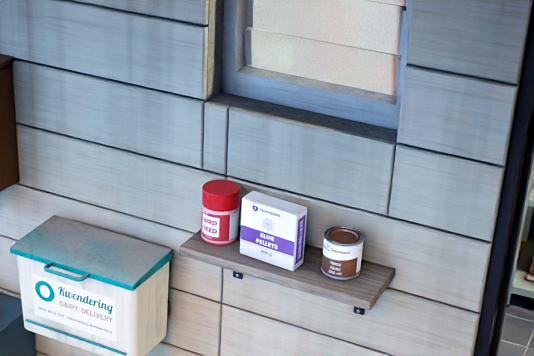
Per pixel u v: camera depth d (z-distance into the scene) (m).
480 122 1.688
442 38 1.662
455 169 1.741
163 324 2.111
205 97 1.931
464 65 1.663
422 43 1.681
